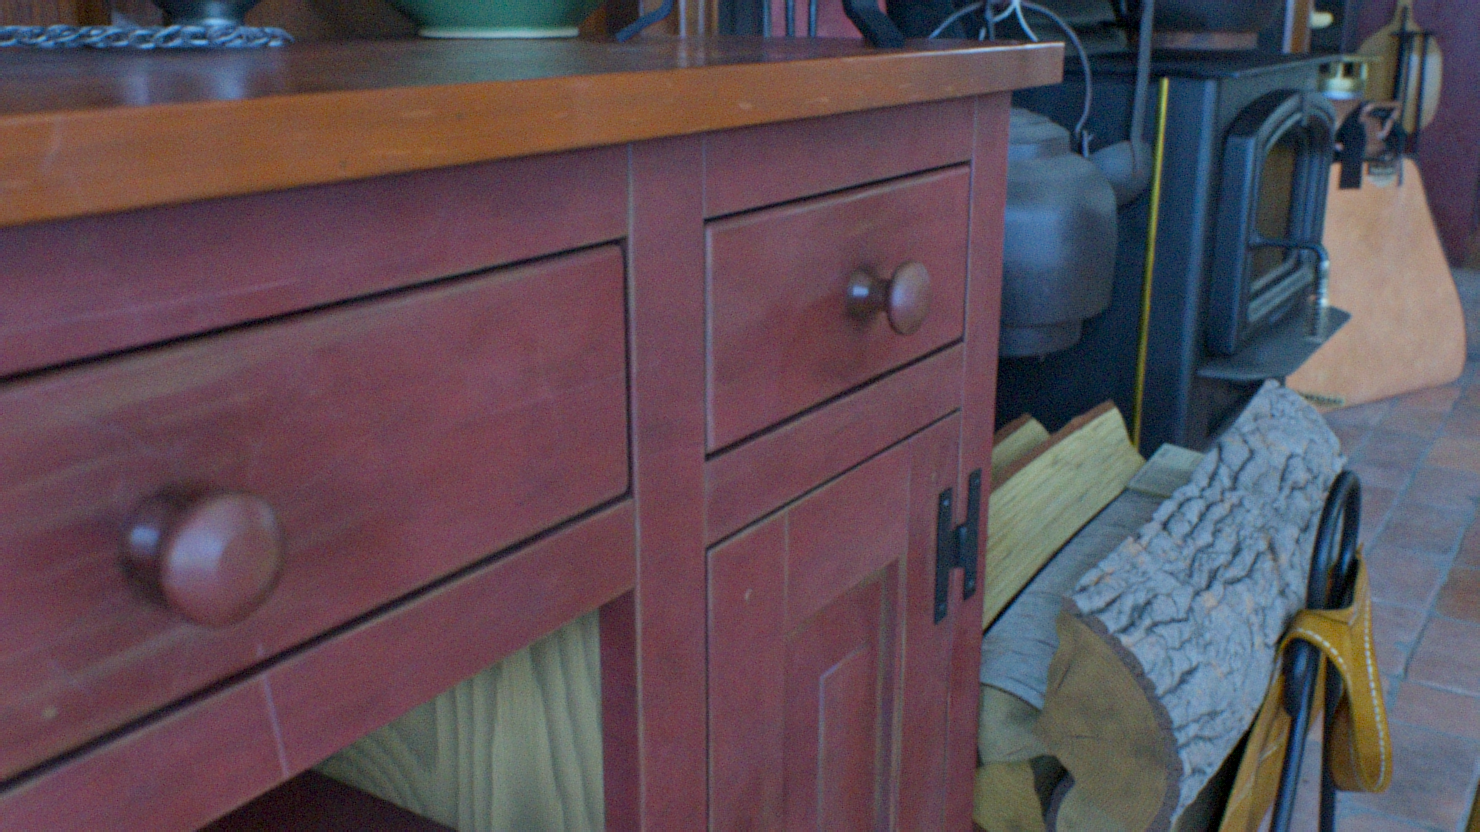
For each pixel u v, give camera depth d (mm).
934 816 811
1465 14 4002
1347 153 2623
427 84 376
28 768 327
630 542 515
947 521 756
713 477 556
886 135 635
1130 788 834
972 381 761
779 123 557
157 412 340
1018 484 1105
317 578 391
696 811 584
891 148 641
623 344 493
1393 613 1827
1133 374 1813
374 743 653
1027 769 911
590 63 494
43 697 326
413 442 414
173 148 310
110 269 324
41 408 315
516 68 459
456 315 421
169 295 338
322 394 382
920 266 618
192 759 365
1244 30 1867
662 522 530
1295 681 927
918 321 618
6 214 281
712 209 527
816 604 647
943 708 797
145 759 353
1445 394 2828
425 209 404
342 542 396
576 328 469
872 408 665
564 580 485
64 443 321
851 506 662
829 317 615
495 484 447
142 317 333
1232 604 902
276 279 364
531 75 419
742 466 573
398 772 648
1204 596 881
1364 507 2206
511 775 606
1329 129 2057
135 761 350
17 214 283
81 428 324
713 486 557
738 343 556
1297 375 2595
